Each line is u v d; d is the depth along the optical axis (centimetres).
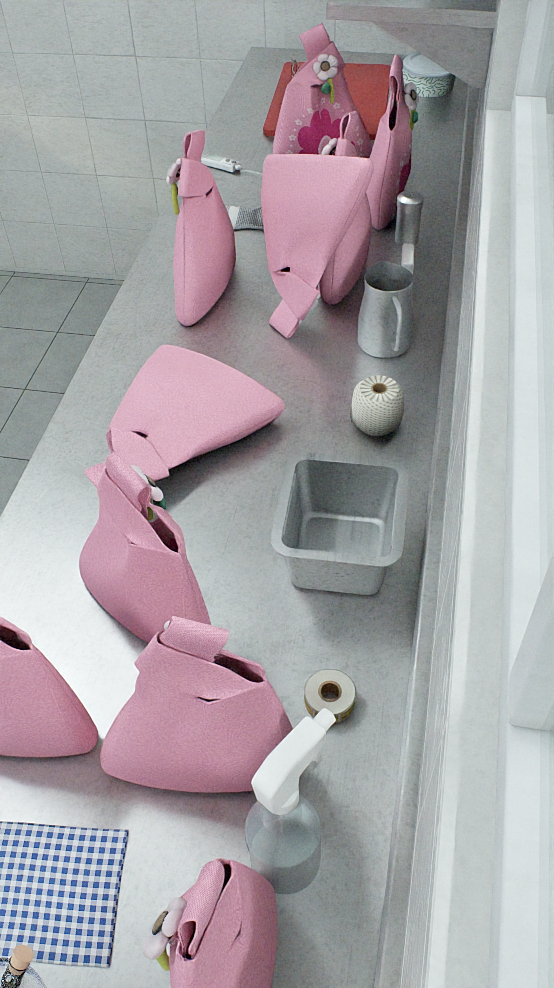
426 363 140.7
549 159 107.0
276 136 177.5
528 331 84.1
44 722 90.1
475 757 59.5
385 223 166.4
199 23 238.4
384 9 125.9
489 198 108.5
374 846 89.7
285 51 228.2
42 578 114.1
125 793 94.2
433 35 134.6
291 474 111.7
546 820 52.5
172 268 160.9
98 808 93.2
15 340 292.2
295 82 168.3
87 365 142.9
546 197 100.9
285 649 105.9
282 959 82.6
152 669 79.4
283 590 111.7
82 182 285.2
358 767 95.5
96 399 137.2
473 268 107.8
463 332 114.7
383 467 112.3
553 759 55.1
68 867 88.7
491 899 53.2
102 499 94.6
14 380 278.3
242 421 125.5
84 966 82.5
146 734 86.0
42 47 251.9
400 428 130.9
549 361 81.1
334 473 114.4
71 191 288.7
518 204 99.9
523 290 88.6
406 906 76.3
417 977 56.1
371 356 142.3
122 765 90.7
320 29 163.0
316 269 139.7
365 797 93.2
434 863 55.7
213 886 60.2
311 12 230.6
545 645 48.8
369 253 162.3
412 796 83.0
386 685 102.2
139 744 87.0
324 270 139.6
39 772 96.1
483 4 125.1
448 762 59.4
